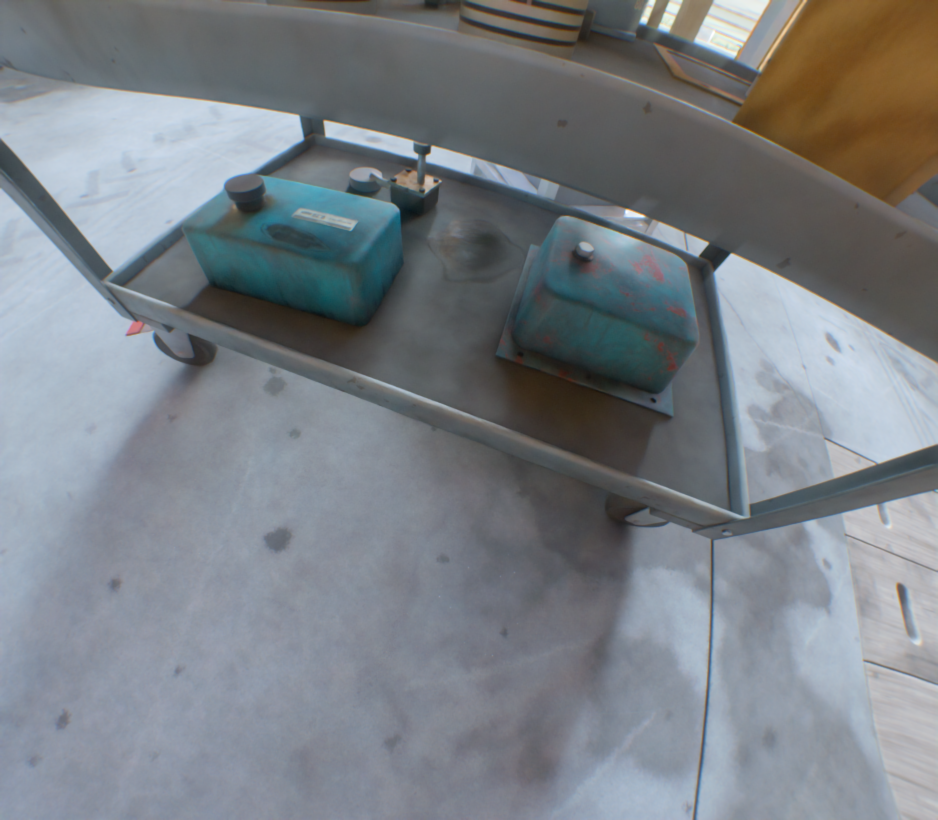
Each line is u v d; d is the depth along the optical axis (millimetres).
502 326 440
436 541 478
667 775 364
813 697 422
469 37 101
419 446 546
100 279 373
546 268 374
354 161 612
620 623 454
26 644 332
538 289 367
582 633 442
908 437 751
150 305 367
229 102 141
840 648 462
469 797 338
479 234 536
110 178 818
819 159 132
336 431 538
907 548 577
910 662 461
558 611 453
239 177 350
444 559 468
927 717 421
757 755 380
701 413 417
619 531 520
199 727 332
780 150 96
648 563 501
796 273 124
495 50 101
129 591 386
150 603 385
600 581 479
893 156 109
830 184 95
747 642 457
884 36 102
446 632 423
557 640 434
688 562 509
